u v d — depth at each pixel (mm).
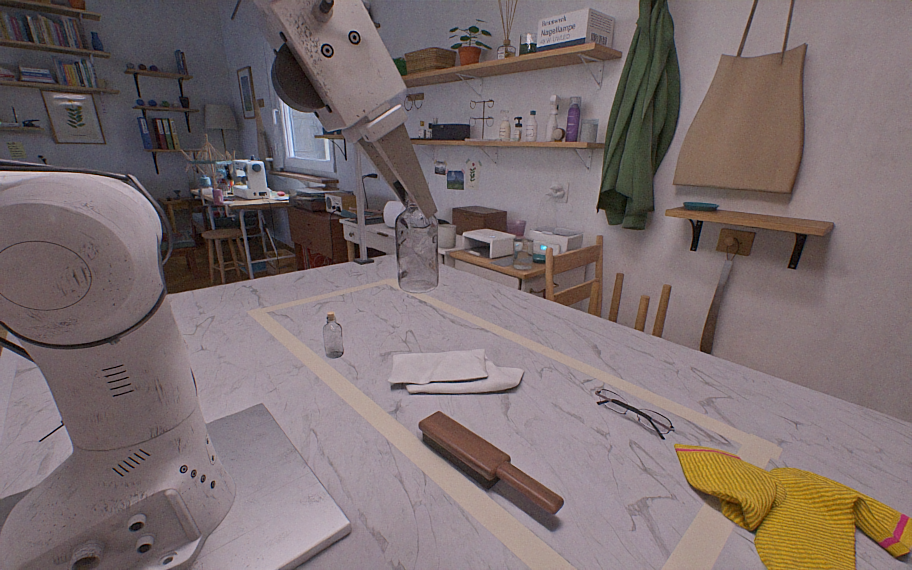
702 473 571
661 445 639
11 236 258
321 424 669
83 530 382
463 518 506
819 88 1150
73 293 280
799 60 1123
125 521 400
